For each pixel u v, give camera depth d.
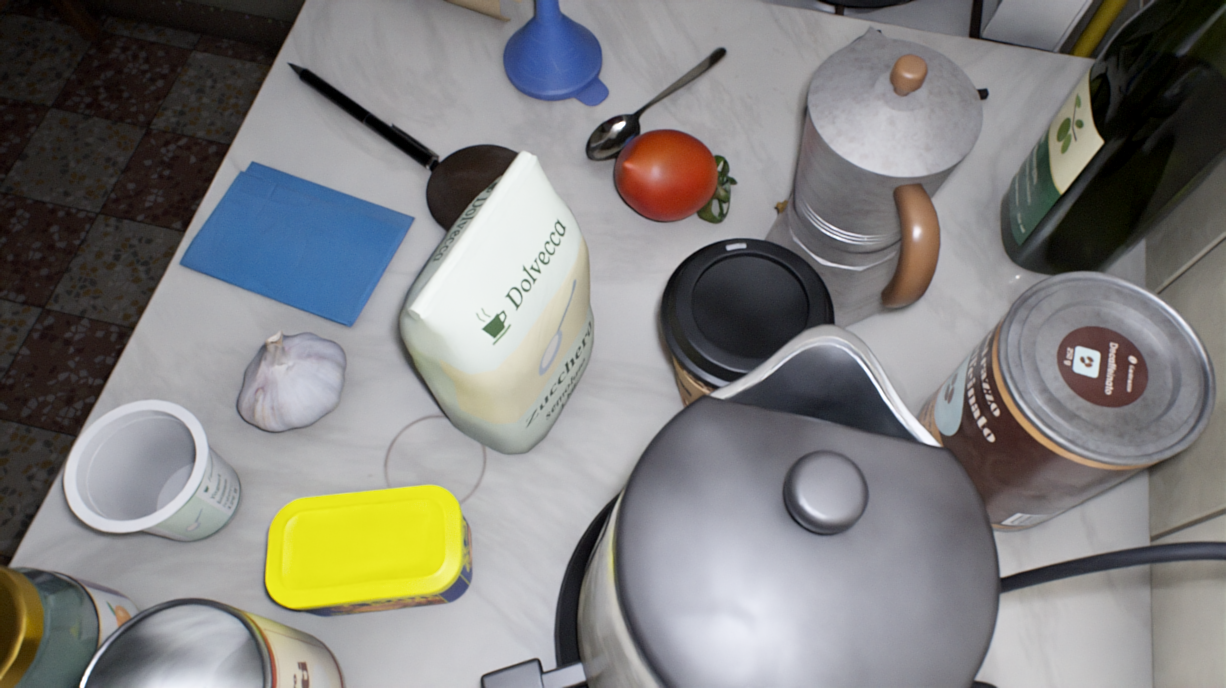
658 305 0.548
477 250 0.372
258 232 0.562
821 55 0.634
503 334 0.386
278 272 0.550
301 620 0.468
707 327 0.415
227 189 0.581
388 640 0.464
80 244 1.598
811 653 0.252
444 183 0.573
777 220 0.529
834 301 0.520
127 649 0.372
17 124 1.706
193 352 0.532
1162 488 0.487
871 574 0.261
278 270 0.551
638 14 0.649
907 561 0.263
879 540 0.265
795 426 0.284
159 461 0.482
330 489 0.497
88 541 0.484
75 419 1.458
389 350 0.534
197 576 0.477
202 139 1.698
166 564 0.479
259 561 0.480
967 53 0.636
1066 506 0.444
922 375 0.530
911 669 0.252
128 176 1.659
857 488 0.253
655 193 0.518
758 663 0.252
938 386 0.527
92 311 1.541
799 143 0.601
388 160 0.592
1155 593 0.472
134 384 0.523
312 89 0.616
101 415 0.515
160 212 1.627
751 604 0.257
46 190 1.644
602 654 0.334
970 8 0.774
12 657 0.361
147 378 0.524
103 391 0.521
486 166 0.578
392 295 0.549
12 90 1.739
